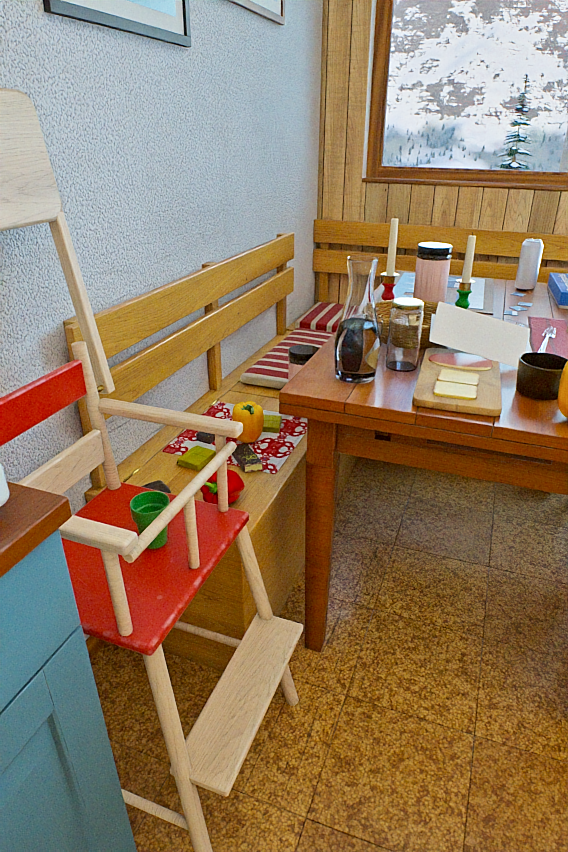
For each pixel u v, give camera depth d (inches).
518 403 41.53
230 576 48.93
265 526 52.12
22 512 22.73
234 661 42.60
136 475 53.66
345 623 60.93
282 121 79.18
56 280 43.48
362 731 49.69
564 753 47.66
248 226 74.59
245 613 50.89
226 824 42.68
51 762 26.74
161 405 61.49
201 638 54.22
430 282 57.69
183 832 42.13
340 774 46.23
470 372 45.22
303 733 49.52
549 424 38.53
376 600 64.17
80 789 29.09
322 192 98.59
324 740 48.93
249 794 44.74
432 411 40.26
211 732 37.41
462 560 70.03
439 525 76.34
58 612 25.10
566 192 85.39
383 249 99.15
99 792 30.98
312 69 86.61
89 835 30.92
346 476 84.79
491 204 89.85
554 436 37.15
